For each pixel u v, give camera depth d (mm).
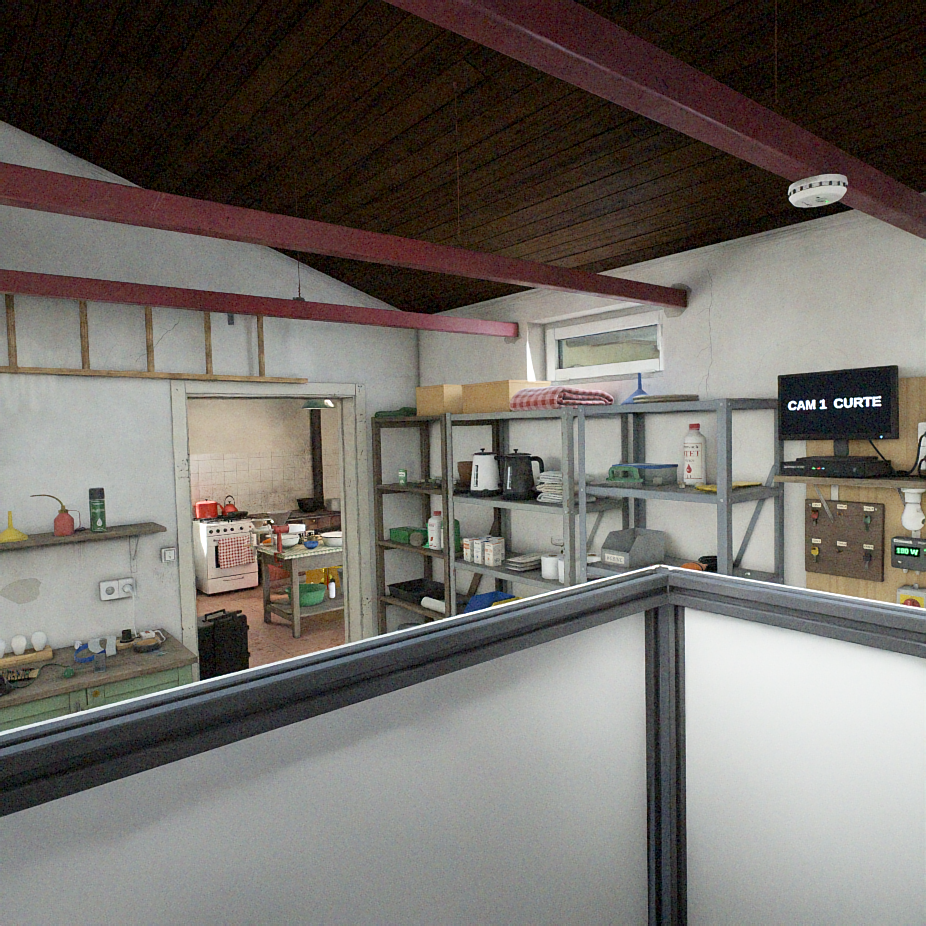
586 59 880
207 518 7952
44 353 3040
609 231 2762
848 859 784
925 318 2139
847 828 783
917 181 2081
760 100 1892
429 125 2320
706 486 2486
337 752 636
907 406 2180
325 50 2063
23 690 2593
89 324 3150
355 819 650
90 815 504
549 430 3453
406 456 4285
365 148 2540
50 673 2773
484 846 758
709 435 2749
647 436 2986
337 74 2161
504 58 1940
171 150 2863
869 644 718
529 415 2987
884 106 1818
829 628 748
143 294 2430
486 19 783
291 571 5989
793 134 1234
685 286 2799
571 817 852
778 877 850
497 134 2291
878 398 2109
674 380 2864
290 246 1725
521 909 798
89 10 2111
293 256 3740
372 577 4147
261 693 545
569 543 2835
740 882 891
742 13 1630
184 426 3417
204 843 558
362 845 656
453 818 728
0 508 2951
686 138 2112
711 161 2192
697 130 1096
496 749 767
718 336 2696
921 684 717
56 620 3094
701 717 923
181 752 506
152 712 498
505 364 3688
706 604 864
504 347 3687
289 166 2788
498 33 811
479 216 2867
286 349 3763
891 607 723
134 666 2832
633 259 2952
